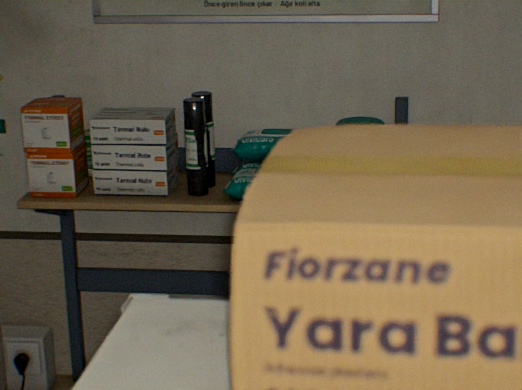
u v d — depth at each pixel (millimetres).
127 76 2969
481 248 803
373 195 869
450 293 815
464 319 819
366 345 837
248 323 849
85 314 3179
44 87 3009
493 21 2801
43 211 2880
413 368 836
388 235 812
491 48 2820
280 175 926
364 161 952
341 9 2836
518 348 818
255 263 836
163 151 2778
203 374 1014
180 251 3086
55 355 3228
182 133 2992
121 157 2799
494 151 969
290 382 855
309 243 823
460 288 813
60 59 2982
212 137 2841
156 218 3069
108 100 2995
